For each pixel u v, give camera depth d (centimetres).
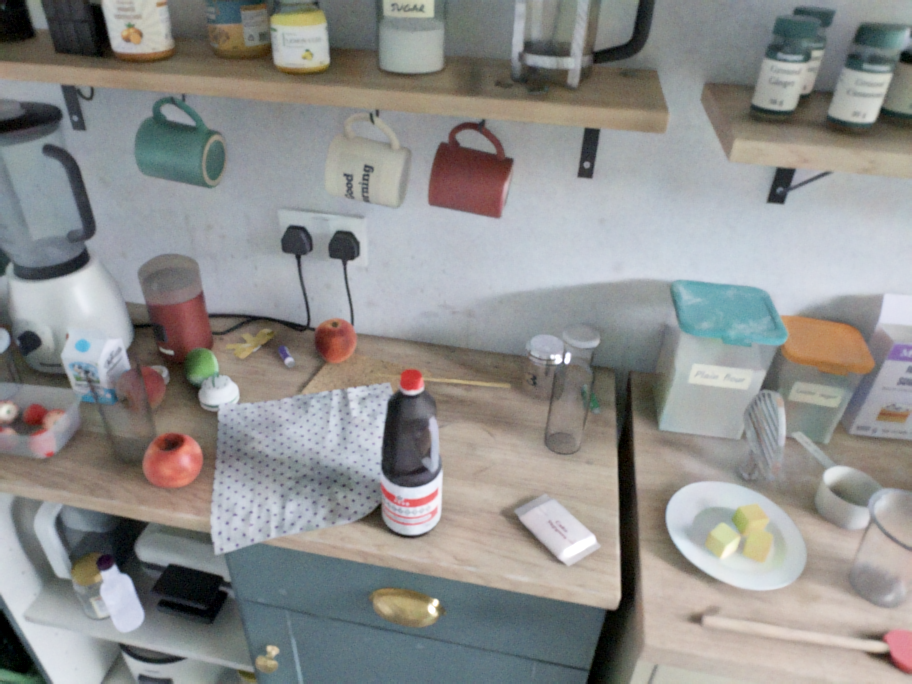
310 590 89.0
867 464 93.3
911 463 93.6
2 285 128.8
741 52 81.5
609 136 90.3
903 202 87.4
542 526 81.2
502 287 106.8
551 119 70.7
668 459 93.1
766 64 67.8
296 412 98.7
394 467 73.9
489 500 86.1
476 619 85.1
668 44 82.6
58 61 80.2
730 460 93.2
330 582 87.0
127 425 96.0
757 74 82.5
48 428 92.1
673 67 83.9
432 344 114.9
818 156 64.1
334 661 99.9
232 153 103.0
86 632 116.2
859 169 64.0
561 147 92.4
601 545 80.7
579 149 92.1
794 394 92.4
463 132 94.0
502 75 79.6
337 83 74.5
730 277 98.1
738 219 93.1
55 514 109.7
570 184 95.1
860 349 90.5
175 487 86.5
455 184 80.8
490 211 82.4
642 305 103.6
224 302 120.0
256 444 93.3
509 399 103.1
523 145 93.3
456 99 71.5
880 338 92.2
